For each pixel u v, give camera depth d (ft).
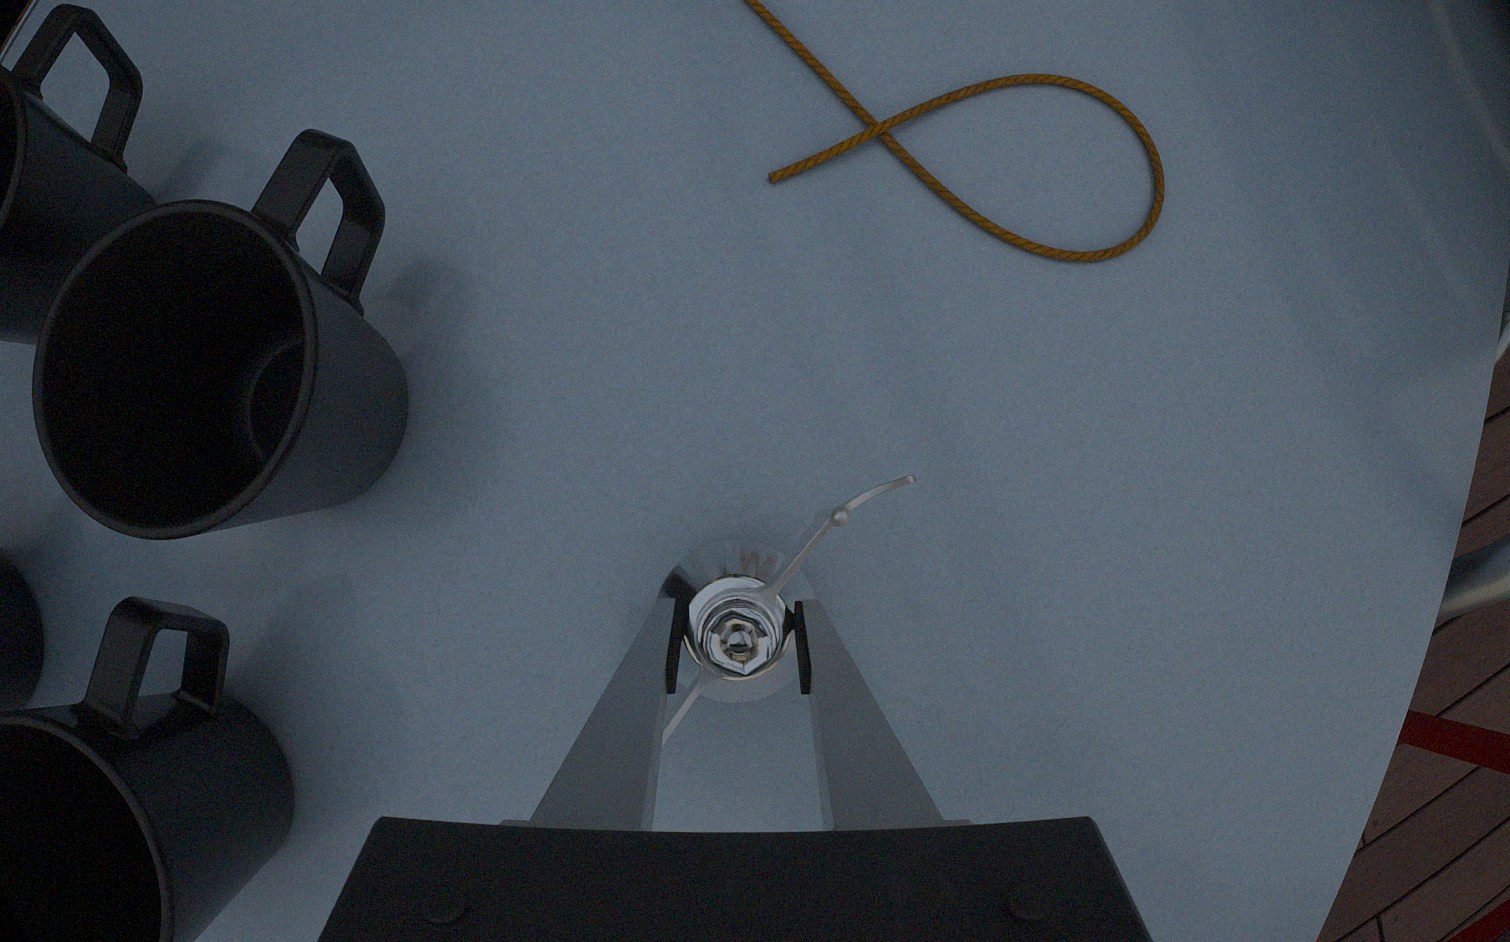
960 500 0.922
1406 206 1.017
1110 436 0.944
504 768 0.856
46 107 0.631
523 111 0.912
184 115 0.874
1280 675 0.943
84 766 0.711
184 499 0.668
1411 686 0.961
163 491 0.656
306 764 0.835
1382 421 0.984
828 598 0.901
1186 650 0.934
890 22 0.961
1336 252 0.997
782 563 0.750
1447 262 1.018
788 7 0.951
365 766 0.841
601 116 0.920
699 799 0.872
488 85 0.911
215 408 0.799
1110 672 0.923
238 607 0.841
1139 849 0.911
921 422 0.925
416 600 0.861
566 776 0.480
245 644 0.838
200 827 0.611
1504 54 1.072
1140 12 0.997
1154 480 0.945
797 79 0.944
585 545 0.883
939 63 0.962
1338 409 0.978
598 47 0.926
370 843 0.338
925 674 0.904
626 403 0.898
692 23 0.938
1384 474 0.978
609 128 0.919
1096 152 0.972
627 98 0.924
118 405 0.652
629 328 0.904
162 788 0.584
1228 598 0.943
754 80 0.939
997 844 0.360
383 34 0.904
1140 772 0.918
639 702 0.560
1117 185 0.971
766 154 0.933
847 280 0.930
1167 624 0.934
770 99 0.939
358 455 0.741
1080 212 0.963
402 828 0.350
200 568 0.838
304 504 0.709
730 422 0.906
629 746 0.512
